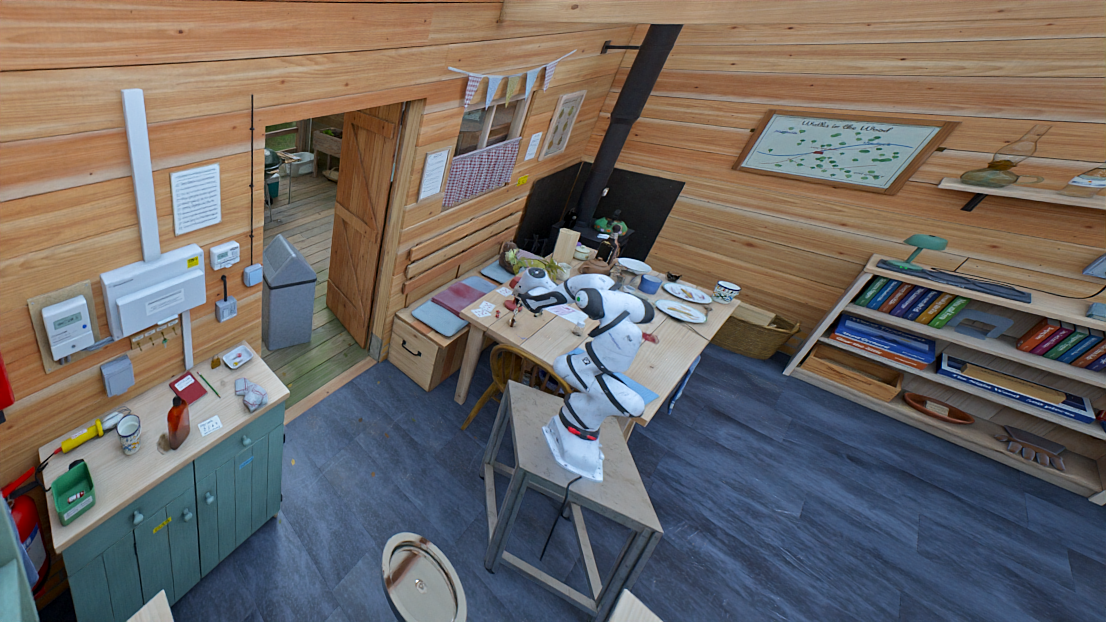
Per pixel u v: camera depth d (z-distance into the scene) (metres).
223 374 1.841
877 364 3.000
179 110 1.398
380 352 2.989
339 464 2.376
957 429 2.749
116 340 1.493
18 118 1.136
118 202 1.391
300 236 4.737
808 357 3.032
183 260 1.539
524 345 2.234
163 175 1.453
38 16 1.082
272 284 2.857
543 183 3.534
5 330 1.327
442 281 3.165
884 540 2.270
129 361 1.600
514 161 3.106
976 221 2.673
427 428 2.585
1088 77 2.428
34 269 1.308
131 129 1.291
